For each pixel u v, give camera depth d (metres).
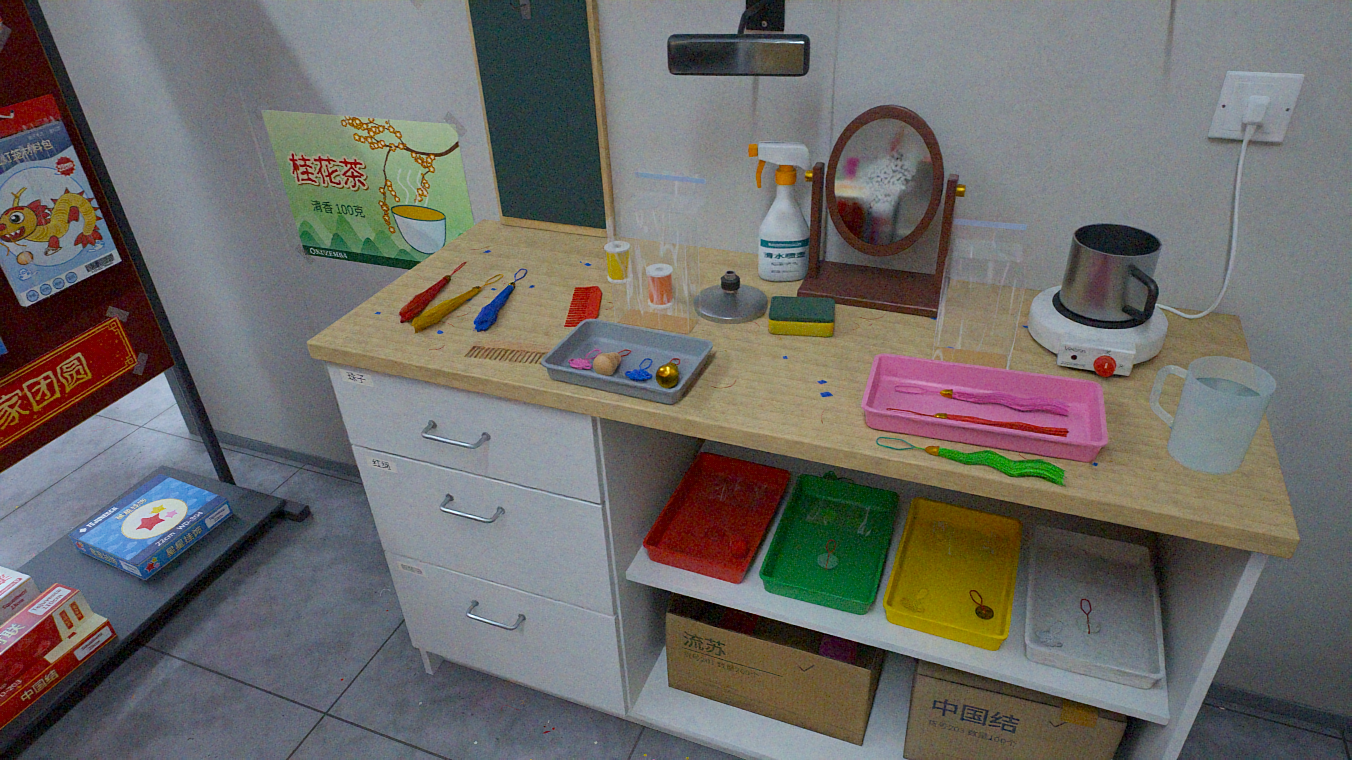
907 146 1.252
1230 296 1.271
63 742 1.677
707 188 1.496
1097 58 1.177
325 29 1.618
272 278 2.037
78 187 1.696
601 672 1.514
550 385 1.196
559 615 1.473
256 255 2.016
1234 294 1.268
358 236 1.861
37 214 1.633
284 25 1.648
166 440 2.504
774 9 1.294
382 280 1.905
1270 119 1.130
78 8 1.822
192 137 1.894
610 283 1.449
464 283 1.472
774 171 1.434
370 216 1.818
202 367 2.330
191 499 2.092
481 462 1.339
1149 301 1.095
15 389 1.703
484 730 1.662
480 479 1.362
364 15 1.571
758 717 1.551
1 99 1.595
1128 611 1.309
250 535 2.070
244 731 1.681
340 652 1.833
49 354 1.753
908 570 1.398
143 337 1.942
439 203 1.731
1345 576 1.431
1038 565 1.395
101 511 2.145
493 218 1.702
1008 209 1.325
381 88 1.640
